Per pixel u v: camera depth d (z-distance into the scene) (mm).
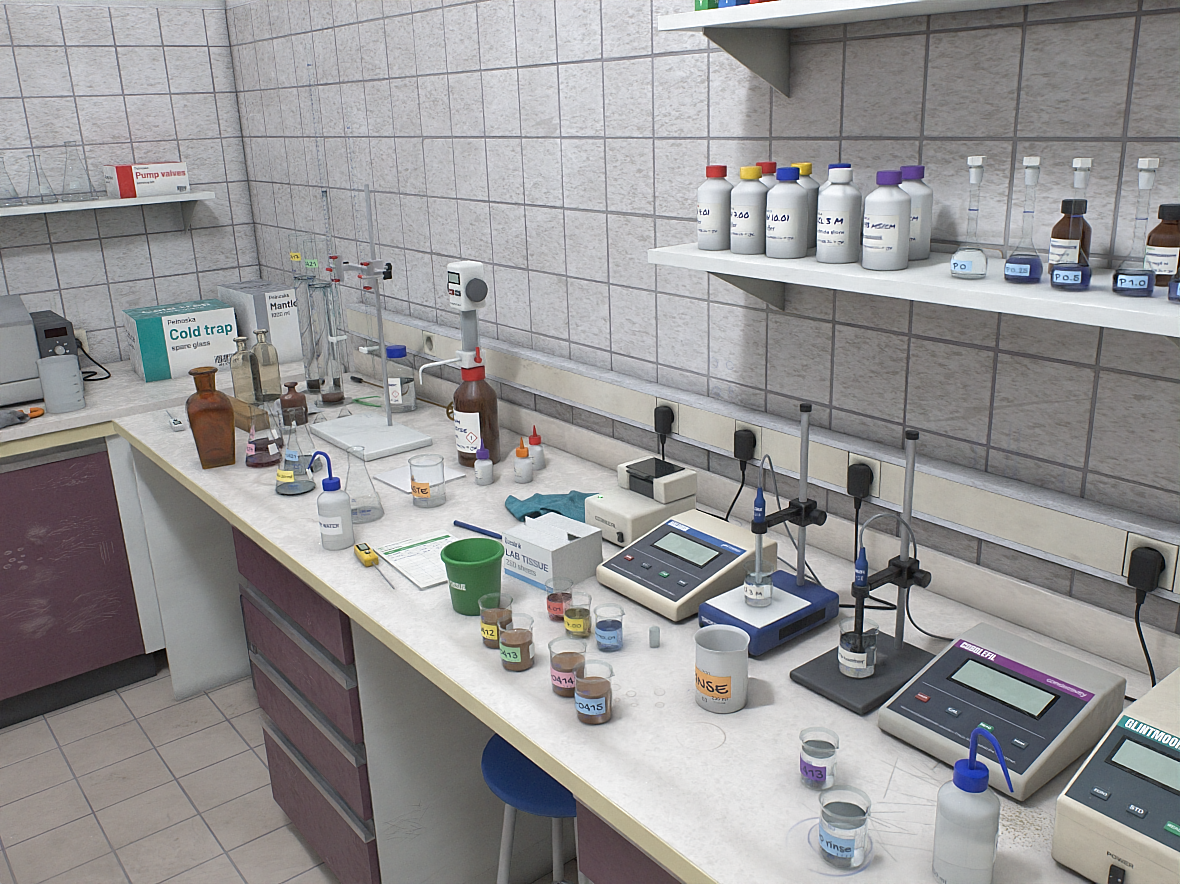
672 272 2036
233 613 3182
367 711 1960
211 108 3550
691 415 2015
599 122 2112
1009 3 1343
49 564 2957
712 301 1968
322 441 2587
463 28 2421
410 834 2091
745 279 1748
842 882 1076
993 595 1598
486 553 1718
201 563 3083
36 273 3328
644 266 2098
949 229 1539
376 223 2979
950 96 1492
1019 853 1107
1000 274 1356
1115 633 1454
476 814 2192
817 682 1414
